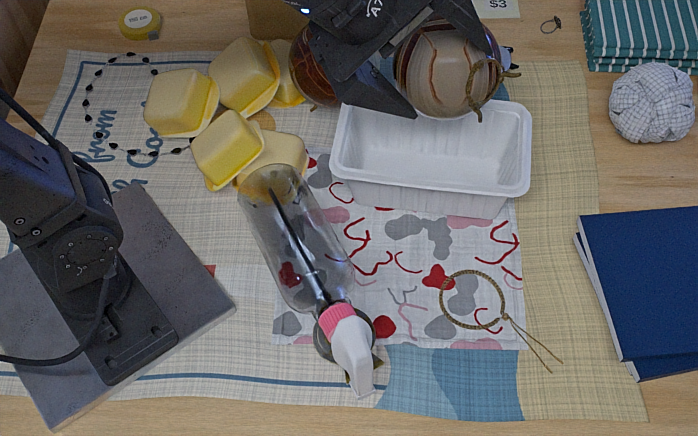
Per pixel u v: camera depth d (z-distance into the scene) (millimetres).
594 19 861
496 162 796
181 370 676
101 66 896
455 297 711
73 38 926
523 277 722
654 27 851
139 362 656
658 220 712
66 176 565
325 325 627
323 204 775
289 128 835
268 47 835
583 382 662
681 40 838
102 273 628
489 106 746
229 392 663
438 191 717
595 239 701
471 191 691
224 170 748
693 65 850
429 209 756
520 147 715
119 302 682
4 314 697
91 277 625
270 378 670
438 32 641
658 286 673
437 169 795
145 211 758
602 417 643
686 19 857
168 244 736
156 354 664
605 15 863
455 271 726
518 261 731
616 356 674
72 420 648
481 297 710
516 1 944
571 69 875
